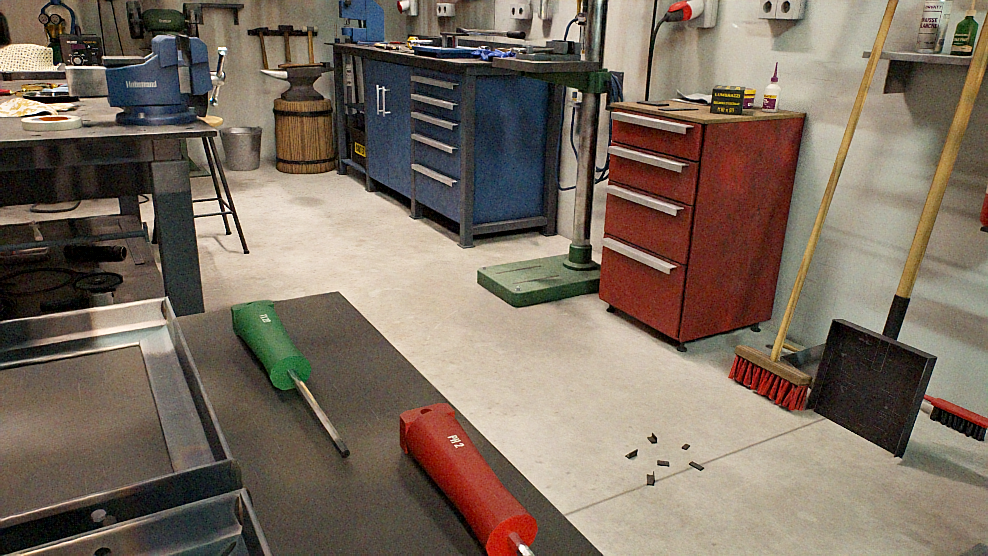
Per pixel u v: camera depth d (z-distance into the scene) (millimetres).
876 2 2226
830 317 2526
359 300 2949
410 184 4112
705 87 2867
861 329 2042
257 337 496
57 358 500
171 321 516
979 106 2017
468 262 3434
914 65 2155
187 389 458
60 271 2590
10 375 477
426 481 381
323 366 501
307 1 5408
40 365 492
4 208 4115
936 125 2125
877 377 2033
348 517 353
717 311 2575
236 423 430
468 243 3645
